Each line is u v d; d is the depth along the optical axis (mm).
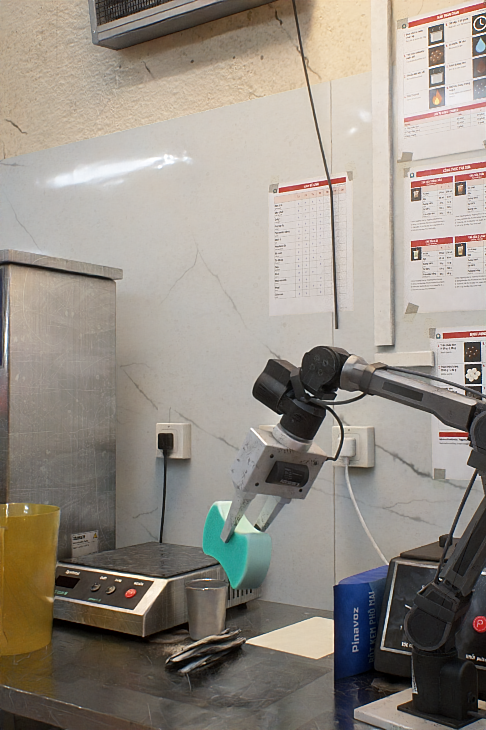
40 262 1862
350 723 1194
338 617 1391
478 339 1684
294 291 1926
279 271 1950
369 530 1805
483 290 1682
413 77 1780
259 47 2008
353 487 1829
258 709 1249
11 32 2506
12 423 1799
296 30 1952
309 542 1885
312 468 1357
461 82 1721
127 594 1649
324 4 1912
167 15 2040
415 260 1764
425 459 1740
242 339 2003
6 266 1809
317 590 1870
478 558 1161
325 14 1910
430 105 1757
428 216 1752
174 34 2155
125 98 2243
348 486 1778
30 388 1842
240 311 2009
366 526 1809
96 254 2278
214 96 2078
